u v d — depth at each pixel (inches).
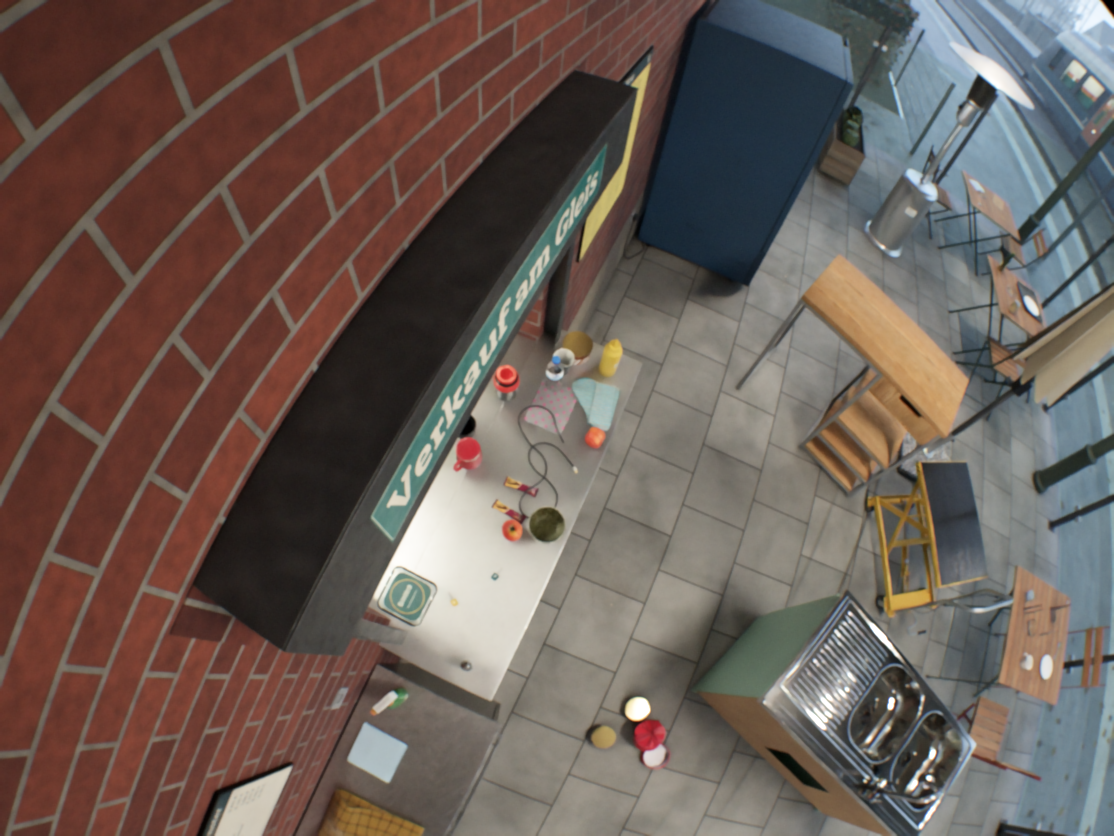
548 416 79.11
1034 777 59.60
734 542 112.18
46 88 6.89
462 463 72.47
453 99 27.50
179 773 23.66
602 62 49.33
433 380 28.01
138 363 14.97
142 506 17.36
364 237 26.59
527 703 95.74
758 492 117.42
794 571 109.99
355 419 26.77
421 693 64.17
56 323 10.71
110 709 16.75
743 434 123.29
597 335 131.62
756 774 90.37
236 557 23.18
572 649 100.94
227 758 30.24
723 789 88.99
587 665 99.73
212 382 19.65
